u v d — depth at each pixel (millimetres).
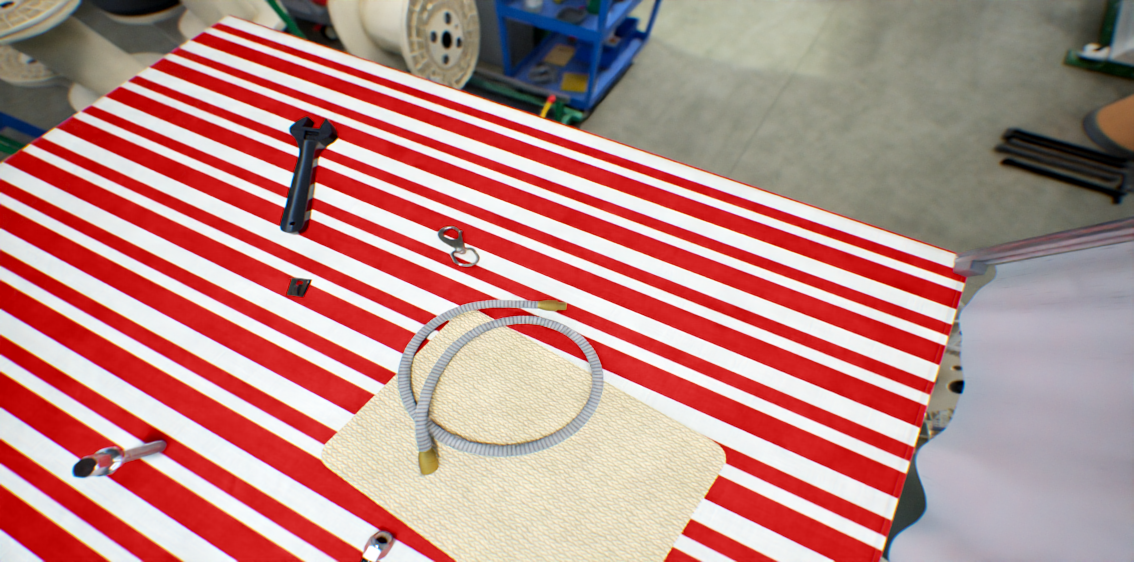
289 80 503
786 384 342
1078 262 320
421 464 301
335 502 312
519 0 1195
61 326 375
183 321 375
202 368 357
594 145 452
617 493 308
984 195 1405
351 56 519
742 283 381
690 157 1495
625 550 293
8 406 346
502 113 474
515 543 296
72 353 364
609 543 295
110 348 366
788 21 1797
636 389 343
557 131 462
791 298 374
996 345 326
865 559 291
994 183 1424
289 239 409
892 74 1652
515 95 1435
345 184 436
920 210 1384
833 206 1397
